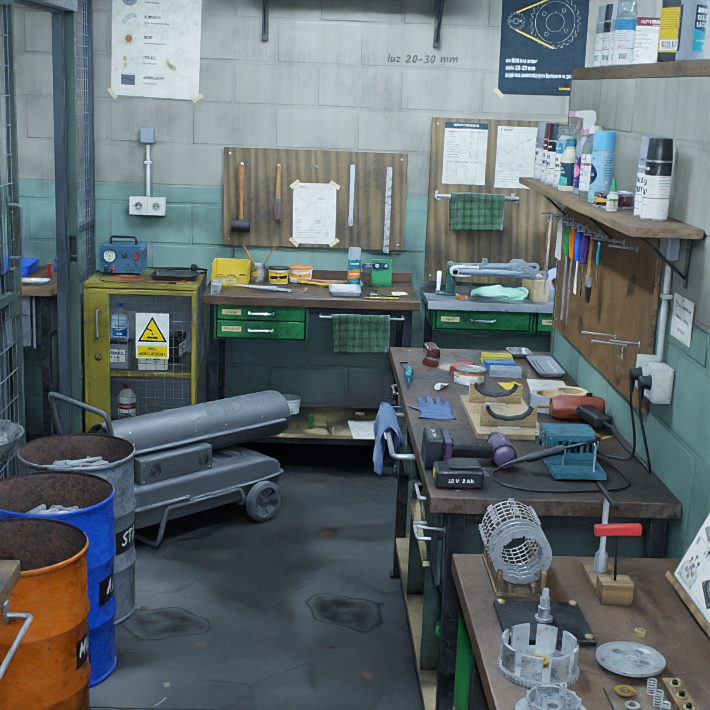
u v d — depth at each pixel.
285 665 3.680
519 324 5.445
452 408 3.453
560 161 3.536
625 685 1.867
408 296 5.412
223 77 5.563
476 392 3.453
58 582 2.984
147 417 4.618
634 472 2.927
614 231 3.347
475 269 5.463
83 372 5.617
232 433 4.850
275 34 5.527
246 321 5.304
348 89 5.594
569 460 2.937
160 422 4.618
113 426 4.490
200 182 5.674
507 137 5.652
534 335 5.903
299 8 5.503
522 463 2.964
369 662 3.720
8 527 3.261
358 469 5.599
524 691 1.872
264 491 4.853
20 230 3.935
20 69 5.526
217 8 5.490
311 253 5.772
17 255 4.070
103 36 5.503
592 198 3.176
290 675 3.619
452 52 5.570
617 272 3.300
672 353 2.836
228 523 4.848
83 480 3.662
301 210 5.700
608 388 3.436
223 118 5.607
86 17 5.439
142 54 5.524
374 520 4.946
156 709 3.393
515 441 3.149
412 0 5.509
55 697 3.041
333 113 5.618
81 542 3.193
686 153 2.775
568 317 3.913
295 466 5.607
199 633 3.871
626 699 1.843
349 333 5.233
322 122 5.626
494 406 3.425
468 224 5.610
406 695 3.527
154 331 5.258
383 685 3.580
